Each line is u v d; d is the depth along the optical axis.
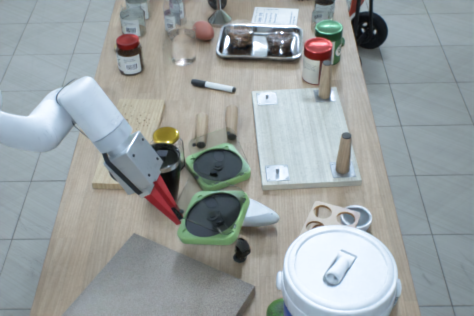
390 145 3.012
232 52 2.069
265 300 1.383
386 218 1.539
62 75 3.517
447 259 2.521
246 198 1.387
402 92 3.298
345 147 1.571
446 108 3.193
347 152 1.582
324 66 1.784
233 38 2.060
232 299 1.344
